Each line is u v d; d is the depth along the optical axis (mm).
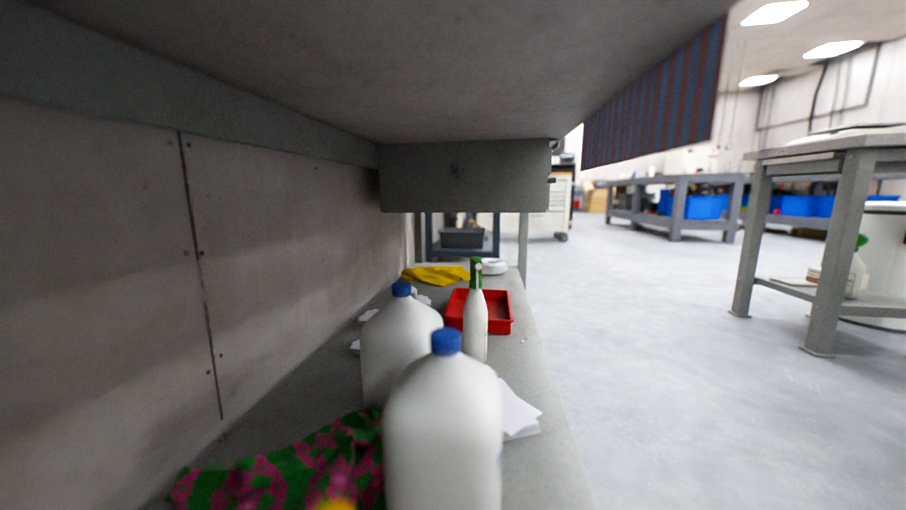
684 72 398
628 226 5666
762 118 8682
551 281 2266
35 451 356
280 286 764
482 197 1121
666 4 301
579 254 3218
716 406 941
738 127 9056
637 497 665
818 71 7267
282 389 674
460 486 339
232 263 621
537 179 1075
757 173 1502
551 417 582
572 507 416
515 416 558
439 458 337
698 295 1930
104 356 418
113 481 431
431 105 640
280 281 763
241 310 646
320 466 478
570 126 864
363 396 602
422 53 401
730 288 2059
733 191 3685
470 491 339
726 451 779
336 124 806
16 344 340
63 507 380
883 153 1075
